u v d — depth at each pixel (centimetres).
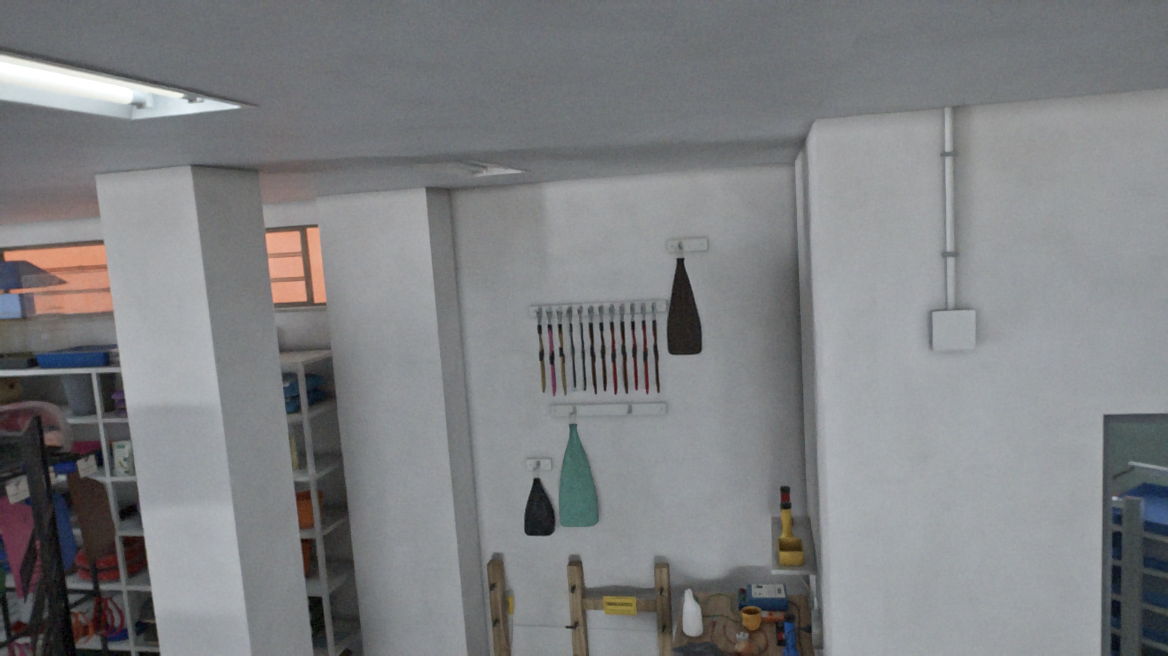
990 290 225.4
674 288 407.1
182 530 255.9
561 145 253.1
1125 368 221.2
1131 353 220.4
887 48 135.2
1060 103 215.9
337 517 456.0
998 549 234.1
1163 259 215.9
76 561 470.2
